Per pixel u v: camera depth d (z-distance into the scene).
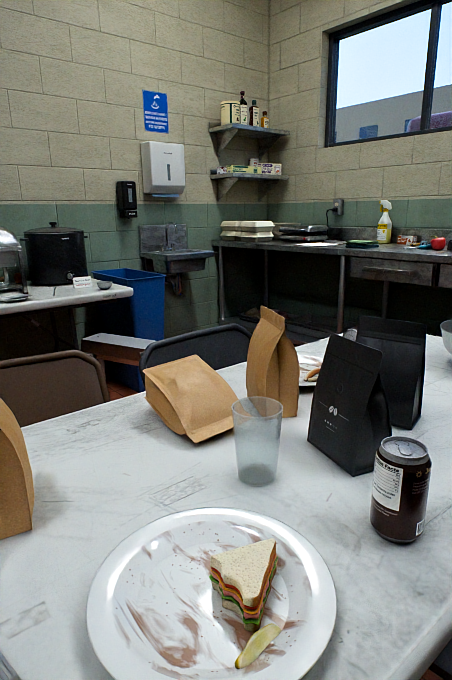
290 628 0.444
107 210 3.116
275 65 3.703
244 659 0.411
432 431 0.853
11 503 0.587
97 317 3.231
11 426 0.584
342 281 2.882
